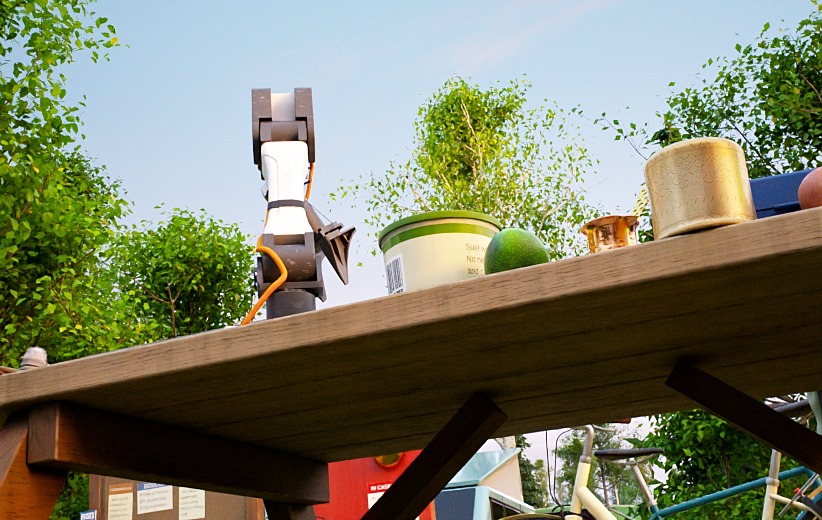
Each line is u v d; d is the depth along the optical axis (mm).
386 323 1034
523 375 1271
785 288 997
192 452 1424
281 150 1451
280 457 1647
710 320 1089
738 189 956
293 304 1256
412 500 1324
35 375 1195
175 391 1202
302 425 1461
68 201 13506
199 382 1170
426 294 1025
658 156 984
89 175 34629
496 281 999
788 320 1116
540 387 1344
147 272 23377
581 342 1135
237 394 1252
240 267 23744
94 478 5276
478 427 1316
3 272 12525
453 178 23007
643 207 1168
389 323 1032
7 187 6232
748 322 1110
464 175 22935
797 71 18380
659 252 944
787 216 907
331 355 1102
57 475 1232
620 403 1504
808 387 1495
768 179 1064
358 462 4742
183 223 22580
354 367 1161
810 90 19217
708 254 925
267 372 1151
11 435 1203
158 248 22292
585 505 3320
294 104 1557
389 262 1180
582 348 1161
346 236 1763
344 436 1571
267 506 1739
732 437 19219
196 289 22895
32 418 1201
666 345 1180
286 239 1336
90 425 1237
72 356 12464
